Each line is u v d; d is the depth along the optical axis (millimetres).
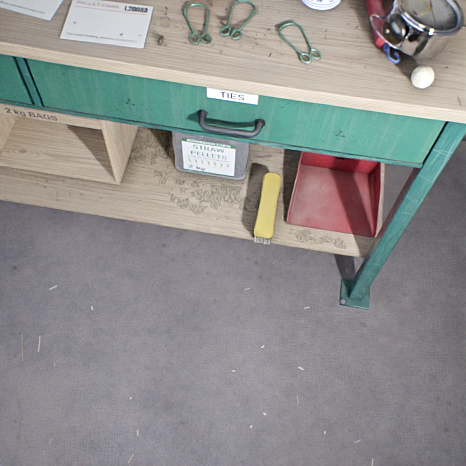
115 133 1504
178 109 1092
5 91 1133
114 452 1503
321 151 1132
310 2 1031
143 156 1685
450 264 1796
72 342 1637
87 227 1815
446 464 1520
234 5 1041
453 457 1528
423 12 947
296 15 1028
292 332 1672
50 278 1728
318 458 1513
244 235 1573
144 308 1692
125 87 1063
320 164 1676
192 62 973
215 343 1649
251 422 1549
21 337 1640
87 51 975
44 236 1795
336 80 964
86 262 1757
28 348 1626
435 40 936
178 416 1550
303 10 1041
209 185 1646
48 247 1777
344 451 1524
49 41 983
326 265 1780
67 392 1571
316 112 1038
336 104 969
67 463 1488
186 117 1108
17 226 1808
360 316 1704
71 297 1701
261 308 1704
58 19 1008
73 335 1647
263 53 988
